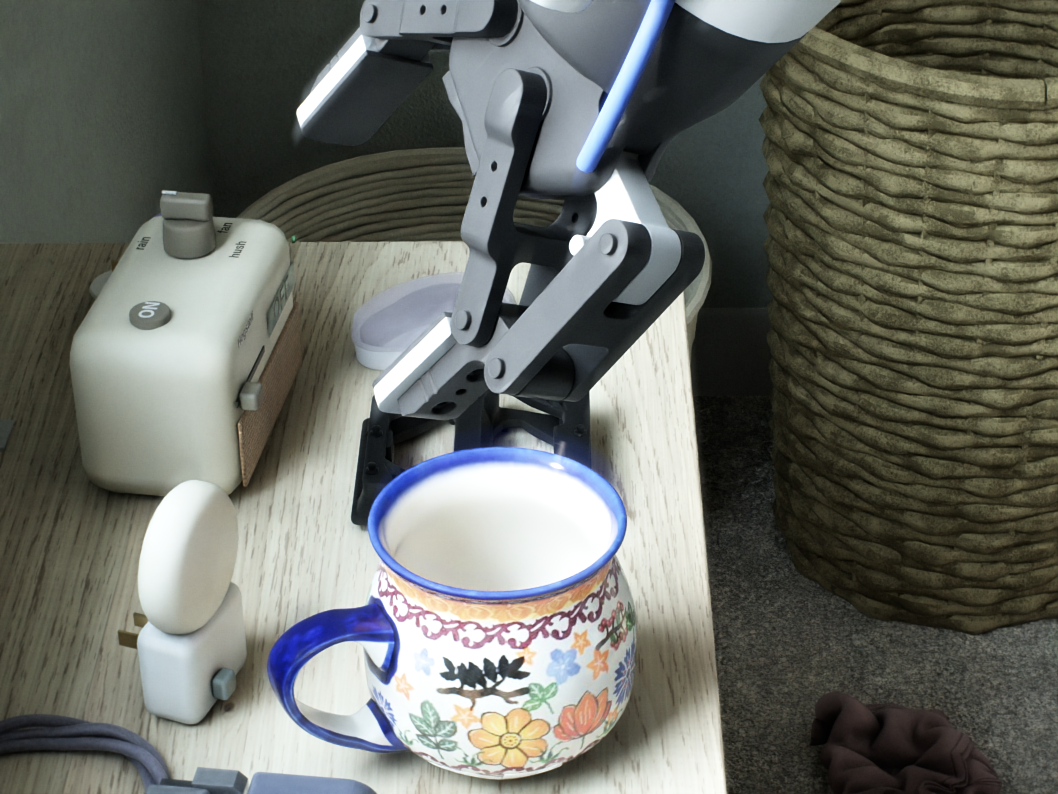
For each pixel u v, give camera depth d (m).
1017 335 1.792
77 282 1.226
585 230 0.590
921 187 1.743
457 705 0.854
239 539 1.032
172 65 1.965
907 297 1.806
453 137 2.162
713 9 0.524
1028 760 1.836
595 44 0.536
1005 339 1.795
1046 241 1.747
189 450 1.031
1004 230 1.744
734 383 2.283
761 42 0.537
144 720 0.929
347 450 1.091
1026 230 1.740
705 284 1.872
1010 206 1.728
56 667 0.957
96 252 1.253
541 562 0.938
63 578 1.008
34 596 0.997
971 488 1.882
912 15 2.022
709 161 2.174
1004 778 1.818
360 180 2.060
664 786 0.895
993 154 1.706
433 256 1.248
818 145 1.795
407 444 1.096
